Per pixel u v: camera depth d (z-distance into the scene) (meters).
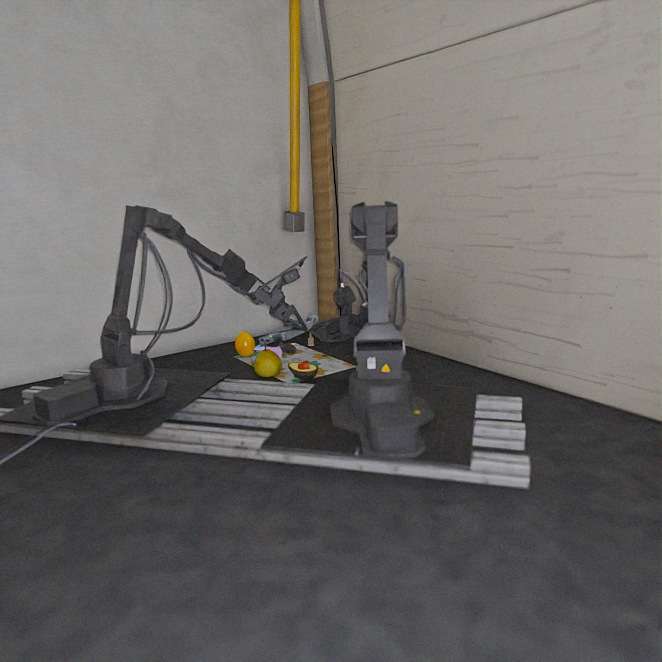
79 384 1.223
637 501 0.872
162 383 1.343
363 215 1.155
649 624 0.632
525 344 1.392
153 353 1.750
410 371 1.527
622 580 0.702
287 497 0.924
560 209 1.249
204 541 0.815
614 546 0.768
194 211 1.743
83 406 1.188
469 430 1.041
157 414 1.177
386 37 1.583
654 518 0.827
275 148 1.868
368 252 1.121
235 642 0.630
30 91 1.429
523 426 1.064
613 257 1.170
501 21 1.283
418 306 1.687
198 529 0.845
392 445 0.948
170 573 0.749
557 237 1.268
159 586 0.725
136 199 1.633
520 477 0.925
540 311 1.339
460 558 0.756
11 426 1.221
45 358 1.568
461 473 0.948
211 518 0.873
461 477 0.949
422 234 1.618
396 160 1.652
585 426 1.144
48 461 1.085
